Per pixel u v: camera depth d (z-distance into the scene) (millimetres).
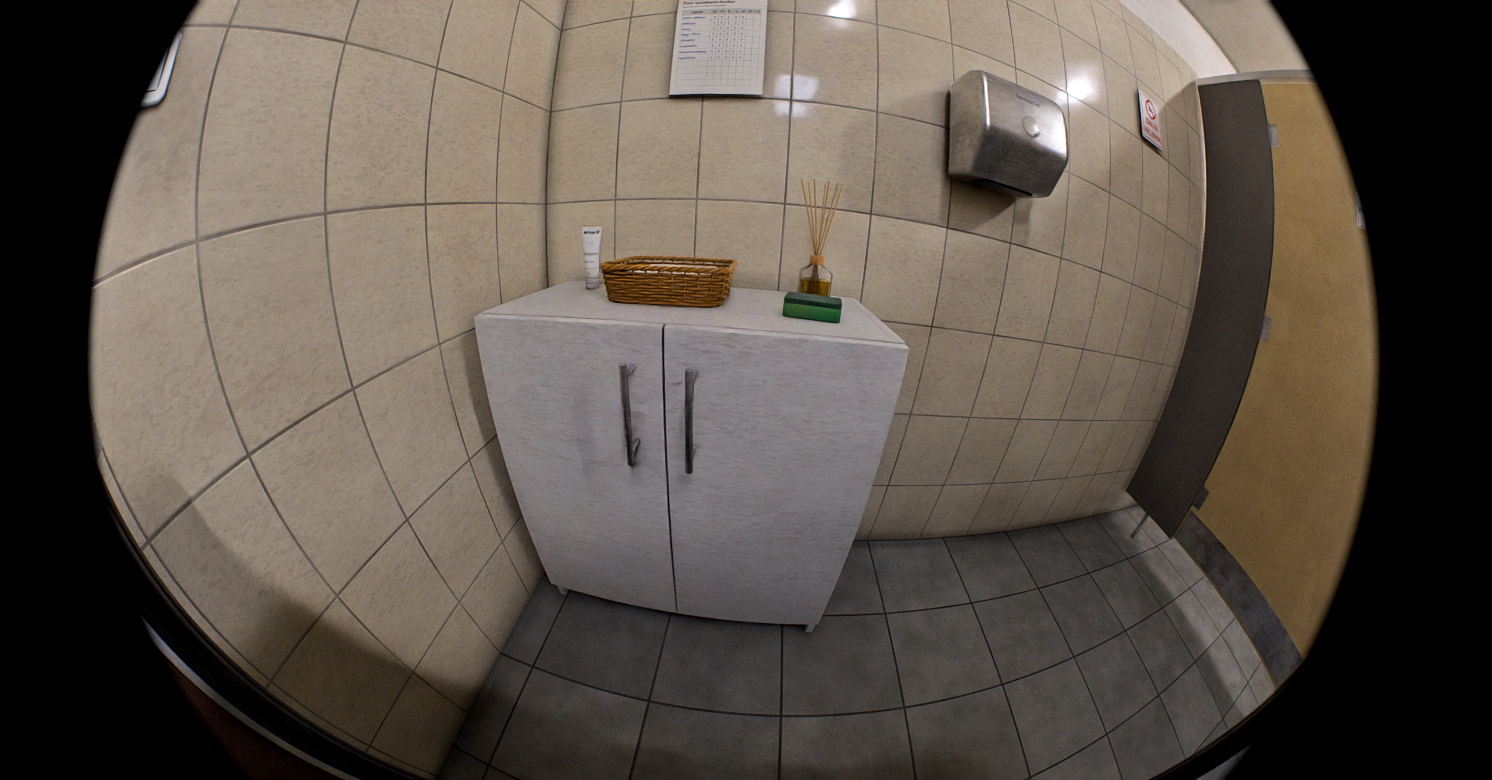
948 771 346
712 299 605
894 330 846
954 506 1027
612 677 618
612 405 551
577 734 458
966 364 857
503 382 558
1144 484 842
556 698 530
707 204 783
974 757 357
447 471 539
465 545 565
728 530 625
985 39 541
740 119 706
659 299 609
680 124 719
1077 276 728
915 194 727
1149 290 688
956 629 725
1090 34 428
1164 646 333
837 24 593
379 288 370
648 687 608
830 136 702
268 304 180
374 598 305
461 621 499
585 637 710
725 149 734
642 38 638
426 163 406
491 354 541
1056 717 359
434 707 329
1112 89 486
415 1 223
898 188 727
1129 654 400
